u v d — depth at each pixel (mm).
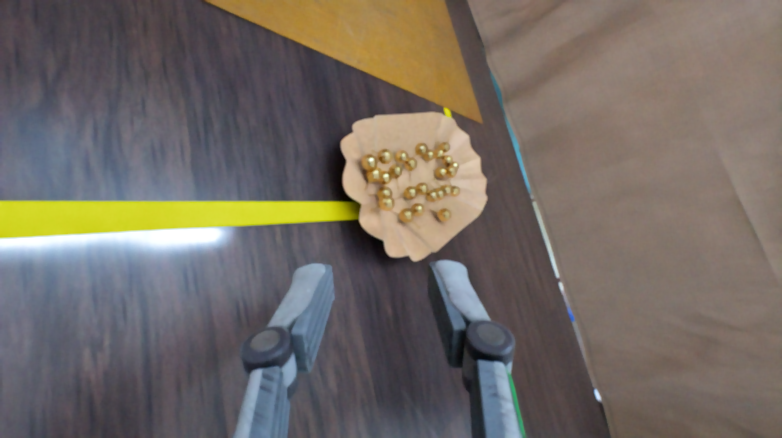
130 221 115
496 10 548
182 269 123
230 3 177
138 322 108
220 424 117
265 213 155
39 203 99
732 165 361
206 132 146
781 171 335
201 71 153
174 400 109
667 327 409
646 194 417
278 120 179
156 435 103
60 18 118
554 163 491
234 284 135
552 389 346
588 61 452
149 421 103
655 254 408
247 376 69
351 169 184
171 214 125
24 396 86
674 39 390
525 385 303
